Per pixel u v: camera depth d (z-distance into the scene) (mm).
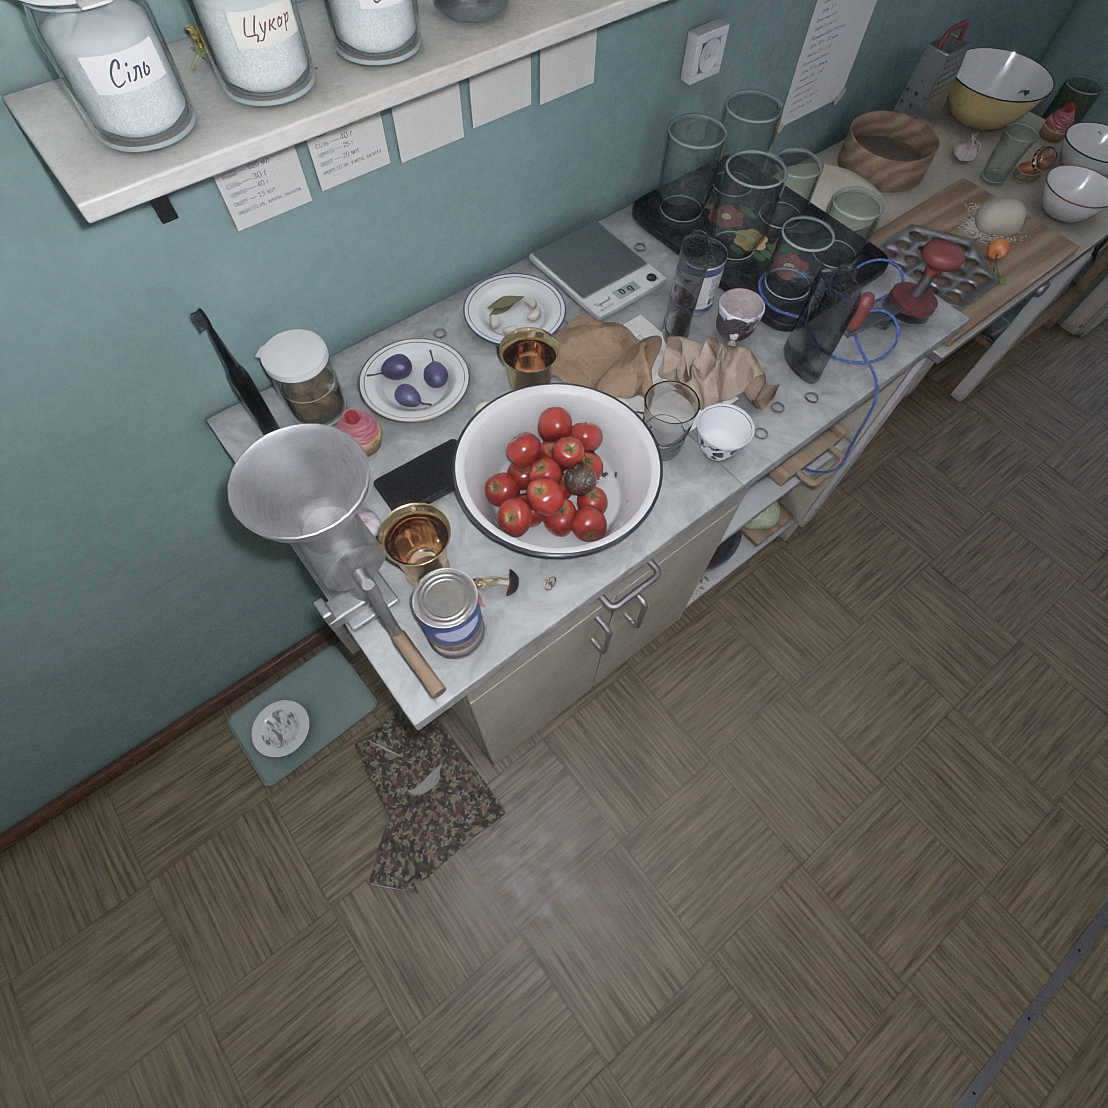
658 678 1684
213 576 1263
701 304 1090
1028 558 1875
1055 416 2126
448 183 961
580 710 1641
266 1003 1343
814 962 1398
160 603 1222
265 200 807
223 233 808
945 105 1634
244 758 1569
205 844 1479
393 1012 1340
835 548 1876
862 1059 1321
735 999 1364
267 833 1493
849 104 1483
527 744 1599
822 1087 1298
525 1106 1275
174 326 854
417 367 1035
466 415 1000
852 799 1555
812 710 1654
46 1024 1319
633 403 1017
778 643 1736
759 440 990
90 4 455
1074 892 1472
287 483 633
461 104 885
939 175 1497
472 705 985
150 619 1237
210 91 602
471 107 893
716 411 951
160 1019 1327
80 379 826
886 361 1072
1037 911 1453
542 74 926
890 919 1439
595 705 1648
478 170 978
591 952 1398
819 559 1858
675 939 1412
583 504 887
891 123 1510
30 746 1282
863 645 1739
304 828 1499
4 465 843
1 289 702
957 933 1429
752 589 1809
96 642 1188
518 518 831
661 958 1395
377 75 621
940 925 1436
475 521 815
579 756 1588
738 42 1127
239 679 1603
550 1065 1305
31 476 878
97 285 759
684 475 956
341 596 822
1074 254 1377
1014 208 1336
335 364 1042
